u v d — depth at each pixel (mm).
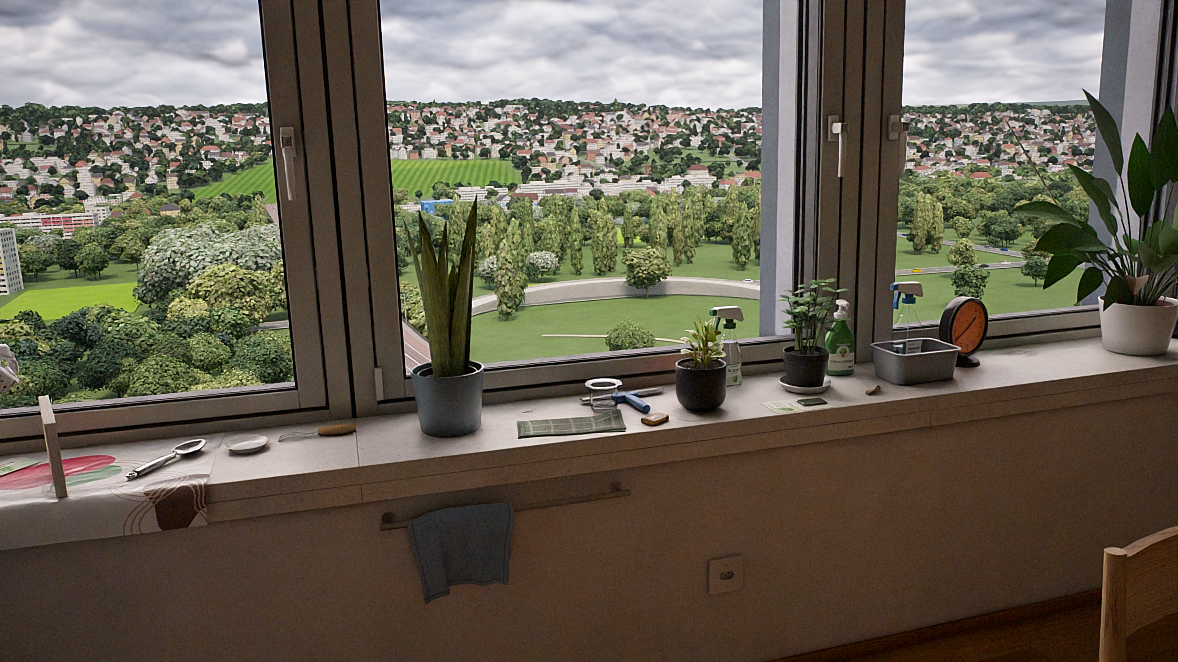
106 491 1640
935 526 2230
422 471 1794
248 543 1741
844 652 2210
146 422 1944
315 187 1950
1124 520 2422
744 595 2103
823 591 2168
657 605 2039
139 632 1713
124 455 1848
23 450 1881
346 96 1931
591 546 1960
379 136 1969
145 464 1744
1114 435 2348
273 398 2013
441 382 1875
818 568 2150
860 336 2431
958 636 2304
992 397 2177
